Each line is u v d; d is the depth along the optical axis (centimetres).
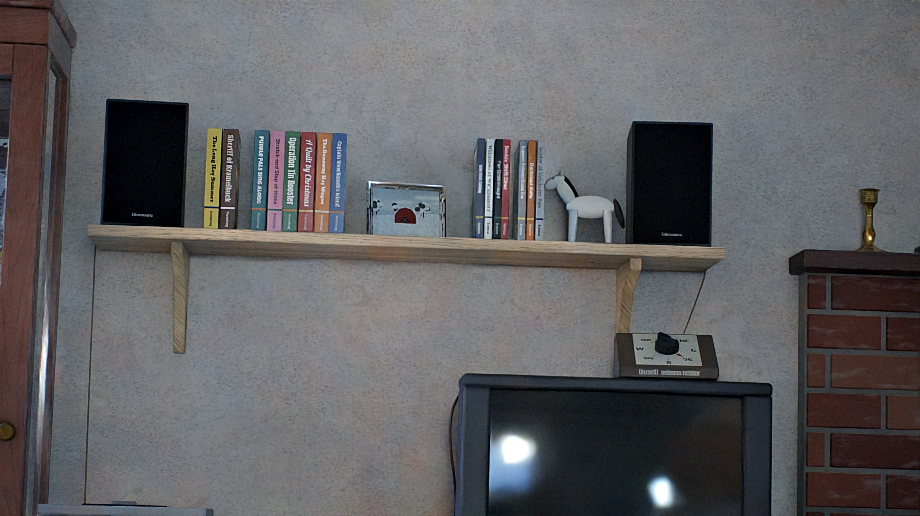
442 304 394.0
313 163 377.5
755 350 396.9
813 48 405.1
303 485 388.0
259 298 391.9
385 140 397.3
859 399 390.7
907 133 404.2
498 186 378.7
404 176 396.6
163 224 372.7
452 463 360.2
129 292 390.4
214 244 376.6
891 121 404.3
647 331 395.9
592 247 375.5
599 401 342.2
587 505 339.3
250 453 388.1
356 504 388.2
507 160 379.5
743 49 404.2
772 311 398.0
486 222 377.8
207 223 374.9
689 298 397.3
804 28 405.5
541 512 339.0
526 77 400.6
